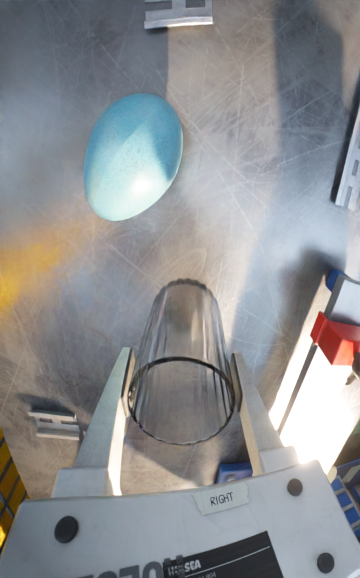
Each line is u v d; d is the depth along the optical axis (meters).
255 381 0.255
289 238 0.217
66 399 0.136
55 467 0.139
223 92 0.143
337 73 0.180
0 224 0.077
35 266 0.100
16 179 0.078
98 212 0.097
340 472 2.019
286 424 0.235
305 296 0.250
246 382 0.131
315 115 0.186
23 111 0.069
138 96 0.086
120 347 0.159
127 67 0.100
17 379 0.104
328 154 0.206
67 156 0.096
